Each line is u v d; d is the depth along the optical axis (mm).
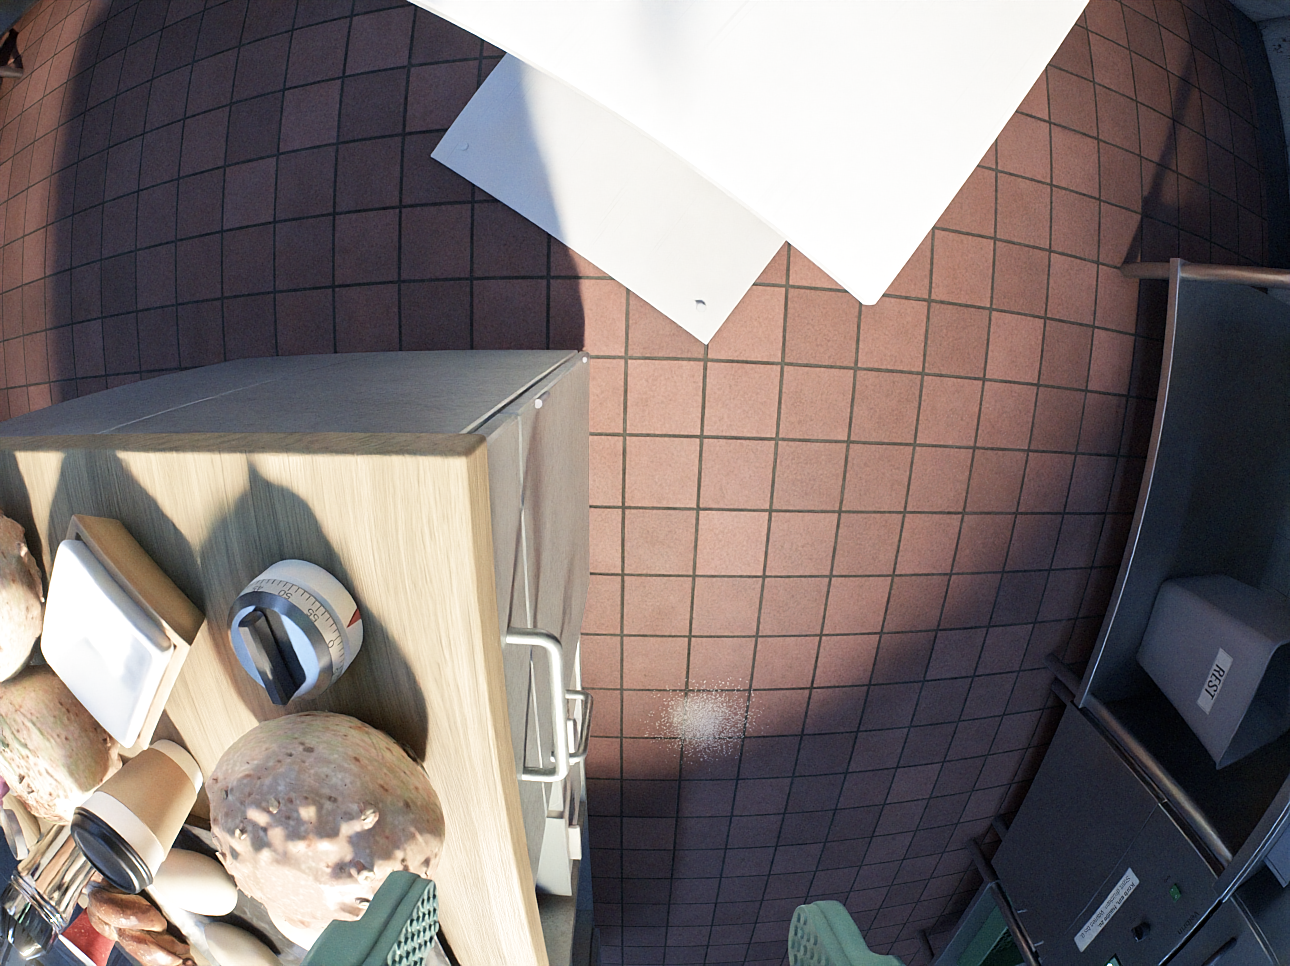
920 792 1468
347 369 730
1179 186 988
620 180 1006
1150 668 1059
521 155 987
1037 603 1295
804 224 238
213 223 1000
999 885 1350
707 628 1284
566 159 992
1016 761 1457
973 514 1220
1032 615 1305
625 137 983
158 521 246
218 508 245
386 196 1010
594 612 1268
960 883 1637
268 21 868
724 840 1494
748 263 1054
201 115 921
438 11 207
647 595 1258
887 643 1309
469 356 884
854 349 1115
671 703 1342
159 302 1041
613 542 1221
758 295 1084
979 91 218
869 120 224
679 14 210
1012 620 1306
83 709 254
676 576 1246
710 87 220
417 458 240
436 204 1020
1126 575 1060
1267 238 1005
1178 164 970
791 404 1145
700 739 1377
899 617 1290
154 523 247
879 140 227
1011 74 214
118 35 806
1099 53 902
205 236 1007
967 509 1216
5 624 199
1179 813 784
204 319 1060
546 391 553
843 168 231
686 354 1115
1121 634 1105
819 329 1104
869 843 1527
